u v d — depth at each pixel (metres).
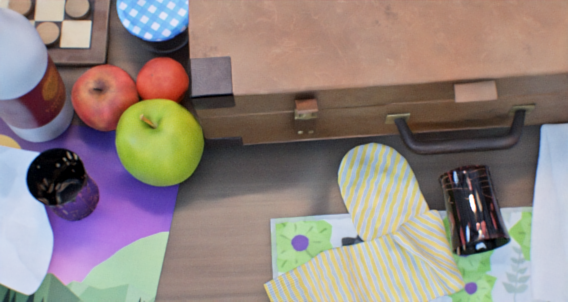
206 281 0.990
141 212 1.012
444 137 1.031
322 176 1.021
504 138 0.957
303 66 0.886
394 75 0.882
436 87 0.898
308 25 0.899
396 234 0.964
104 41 1.060
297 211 1.010
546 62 0.883
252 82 0.883
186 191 1.019
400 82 0.882
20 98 0.914
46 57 0.917
